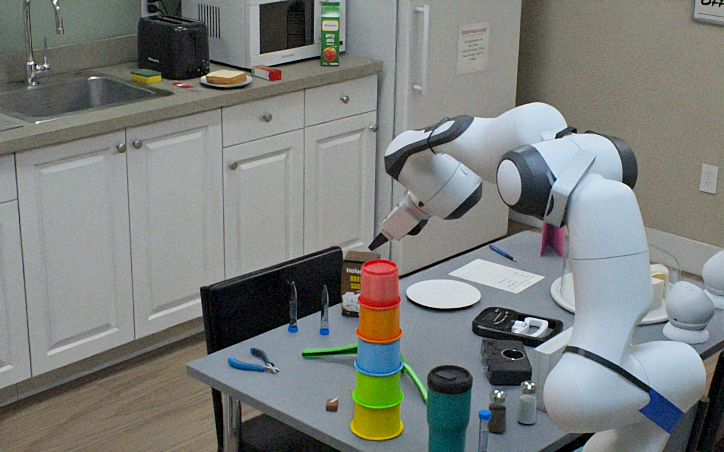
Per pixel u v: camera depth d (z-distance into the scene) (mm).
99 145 3928
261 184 4491
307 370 2656
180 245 4281
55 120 3871
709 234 5138
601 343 1757
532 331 2865
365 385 2354
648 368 1780
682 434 2399
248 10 4460
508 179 1827
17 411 3993
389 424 2380
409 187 2219
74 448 3781
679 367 1798
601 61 5297
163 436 3859
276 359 2704
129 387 4163
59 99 4336
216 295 2855
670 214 5242
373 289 2283
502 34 5114
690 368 1808
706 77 4979
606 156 1852
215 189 4333
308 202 4693
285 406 2503
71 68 4488
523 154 1821
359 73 4684
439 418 2256
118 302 4143
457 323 2899
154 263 4217
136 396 4103
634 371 1766
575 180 1799
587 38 5317
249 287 2916
